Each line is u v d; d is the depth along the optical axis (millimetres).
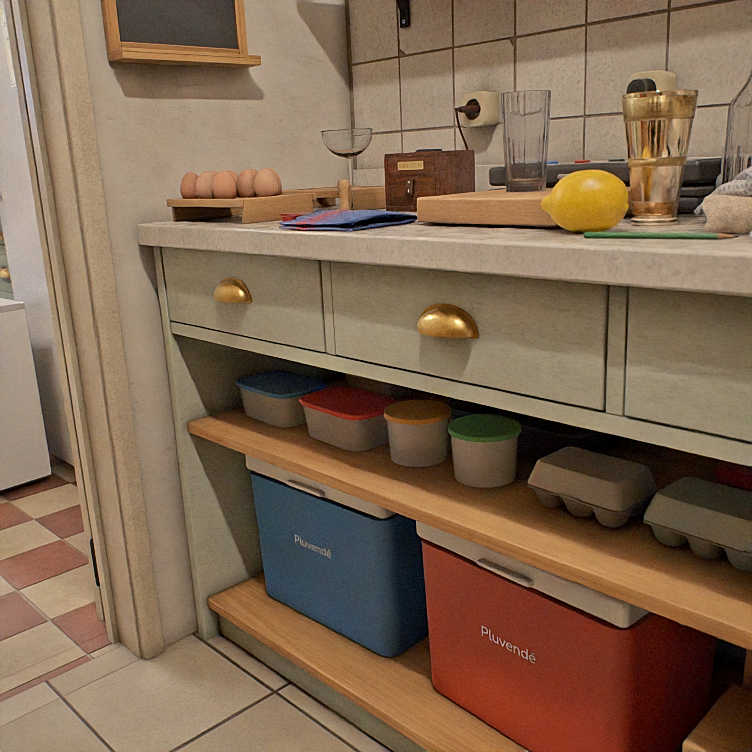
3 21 2364
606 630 1072
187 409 1637
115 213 1516
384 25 1735
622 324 866
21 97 1533
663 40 1312
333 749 1420
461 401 1500
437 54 1649
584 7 1397
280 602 1712
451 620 1320
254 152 1706
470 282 1003
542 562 1033
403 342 1113
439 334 1023
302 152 1792
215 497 1719
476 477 1287
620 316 865
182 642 1762
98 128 1468
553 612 1139
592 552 1030
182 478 1673
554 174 1274
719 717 1041
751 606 893
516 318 964
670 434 852
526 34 1493
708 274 752
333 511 1497
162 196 1576
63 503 2537
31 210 2518
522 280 945
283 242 1207
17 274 2720
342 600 1547
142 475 1644
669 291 817
